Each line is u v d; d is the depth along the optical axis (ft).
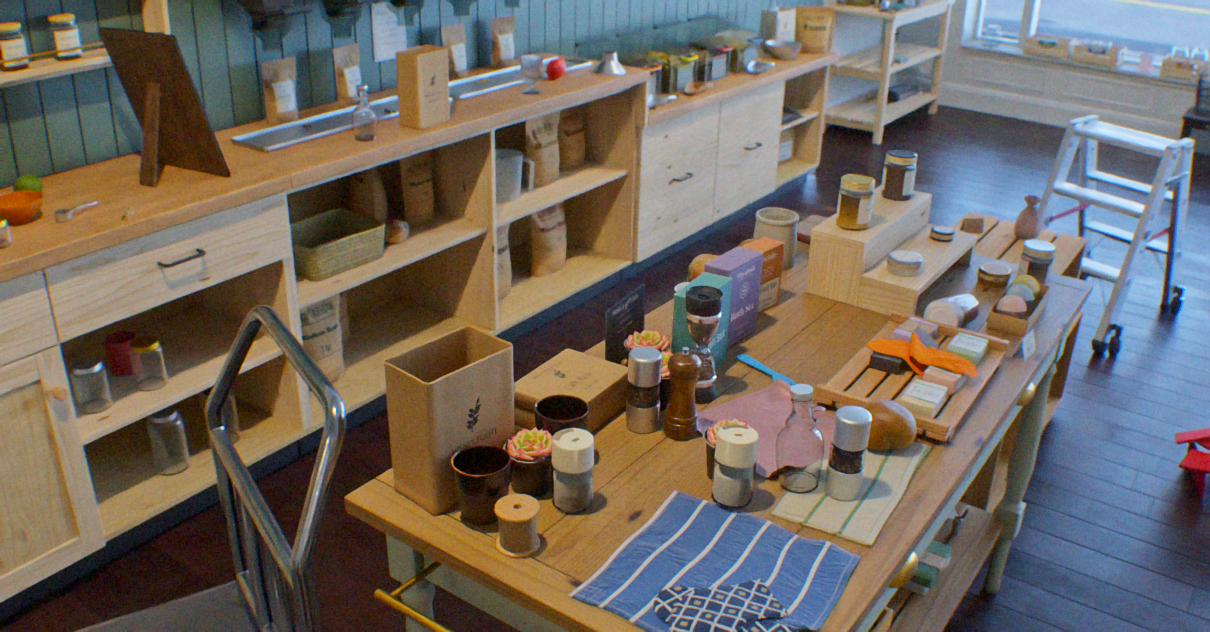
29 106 8.240
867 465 5.130
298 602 4.920
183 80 7.953
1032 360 6.234
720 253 15.257
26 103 8.211
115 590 8.207
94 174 8.607
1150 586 8.501
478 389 4.649
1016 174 19.388
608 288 13.978
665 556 4.460
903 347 5.971
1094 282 14.607
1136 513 9.467
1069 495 9.734
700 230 15.695
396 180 12.004
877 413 5.171
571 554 4.472
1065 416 11.106
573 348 12.361
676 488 4.942
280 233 8.851
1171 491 9.801
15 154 8.256
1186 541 9.070
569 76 12.309
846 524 4.679
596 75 12.390
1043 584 8.534
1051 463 10.249
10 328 7.046
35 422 7.421
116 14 8.647
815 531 4.650
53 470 7.646
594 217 14.012
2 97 8.035
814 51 17.143
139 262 7.782
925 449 5.283
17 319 7.073
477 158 11.109
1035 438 7.730
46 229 7.392
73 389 8.614
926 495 4.918
